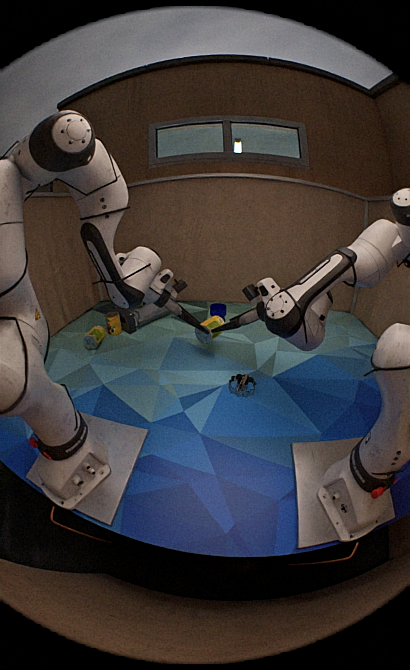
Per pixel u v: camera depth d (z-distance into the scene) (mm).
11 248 175
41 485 310
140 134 945
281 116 727
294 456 412
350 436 435
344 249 328
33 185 193
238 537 266
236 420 548
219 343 911
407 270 595
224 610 250
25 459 376
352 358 753
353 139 651
